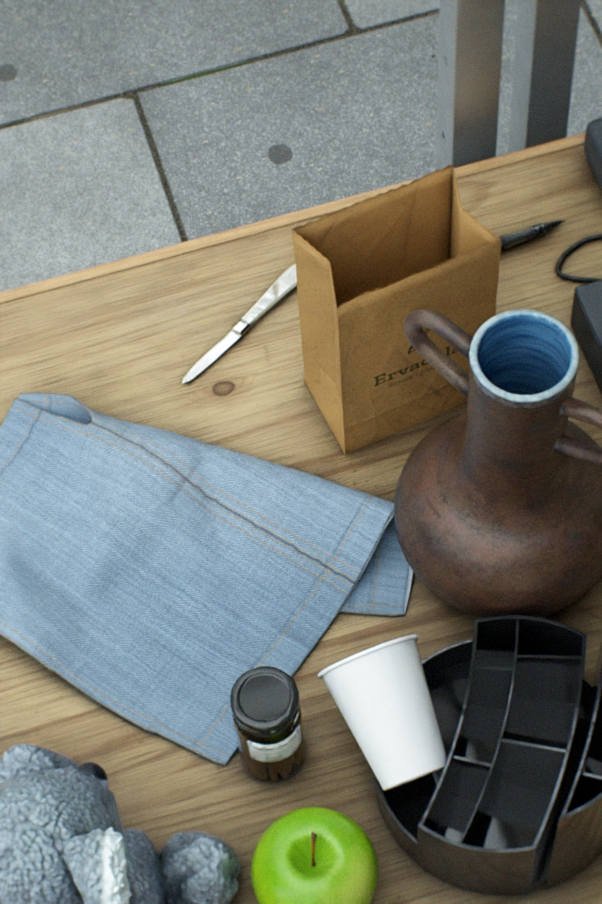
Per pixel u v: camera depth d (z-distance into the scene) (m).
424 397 1.438
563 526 1.307
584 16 2.615
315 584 1.395
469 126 1.589
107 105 2.580
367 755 1.275
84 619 1.393
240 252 1.546
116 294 1.532
